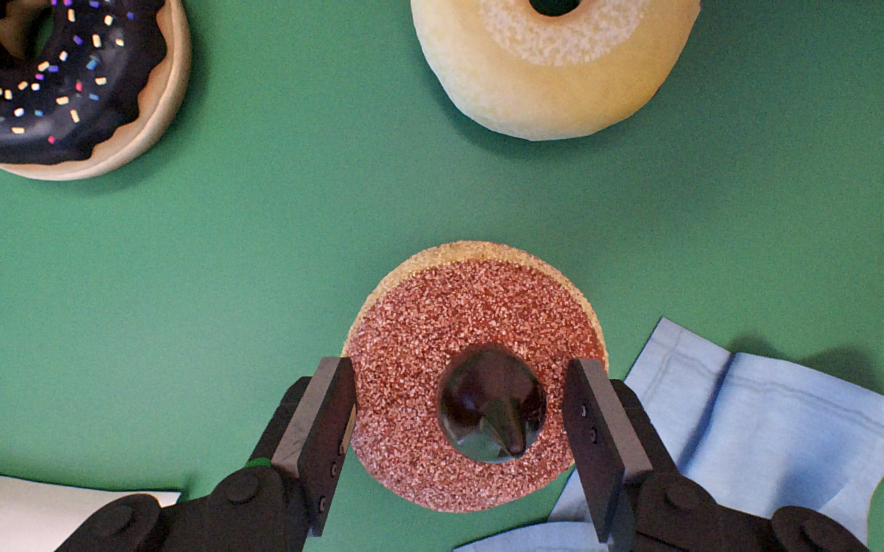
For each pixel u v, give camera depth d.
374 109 0.161
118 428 0.172
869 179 0.161
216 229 0.165
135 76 0.133
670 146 0.160
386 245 0.165
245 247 0.165
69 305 0.168
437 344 0.115
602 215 0.163
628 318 0.166
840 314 0.165
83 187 0.164
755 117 0.159
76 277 0.167
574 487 0.170
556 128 0.135
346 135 0.162
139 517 0.069
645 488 0.073
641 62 0.125
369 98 0.160
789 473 0.164
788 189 0.161
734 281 0.164
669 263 0.164
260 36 0.159
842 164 0.160
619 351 0.167
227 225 0.165
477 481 0.123
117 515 0.068
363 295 0.166
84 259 0.167
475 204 0.163
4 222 0.166
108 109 0.132
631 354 0.167
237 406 0.171
